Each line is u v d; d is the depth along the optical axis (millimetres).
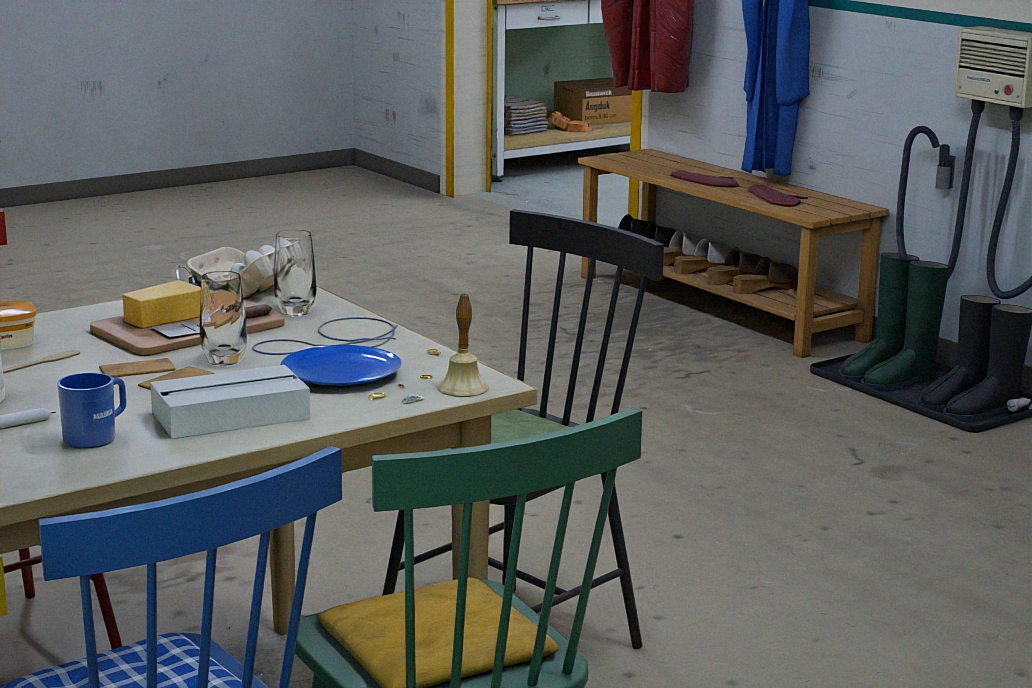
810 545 3952
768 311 5415
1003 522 4095
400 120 7751
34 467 2366
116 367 2779
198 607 3607
